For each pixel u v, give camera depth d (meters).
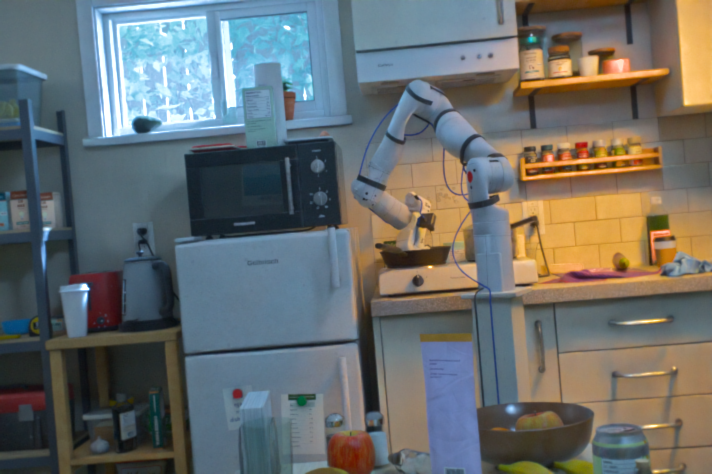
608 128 3.269
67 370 3.385
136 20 3.468
